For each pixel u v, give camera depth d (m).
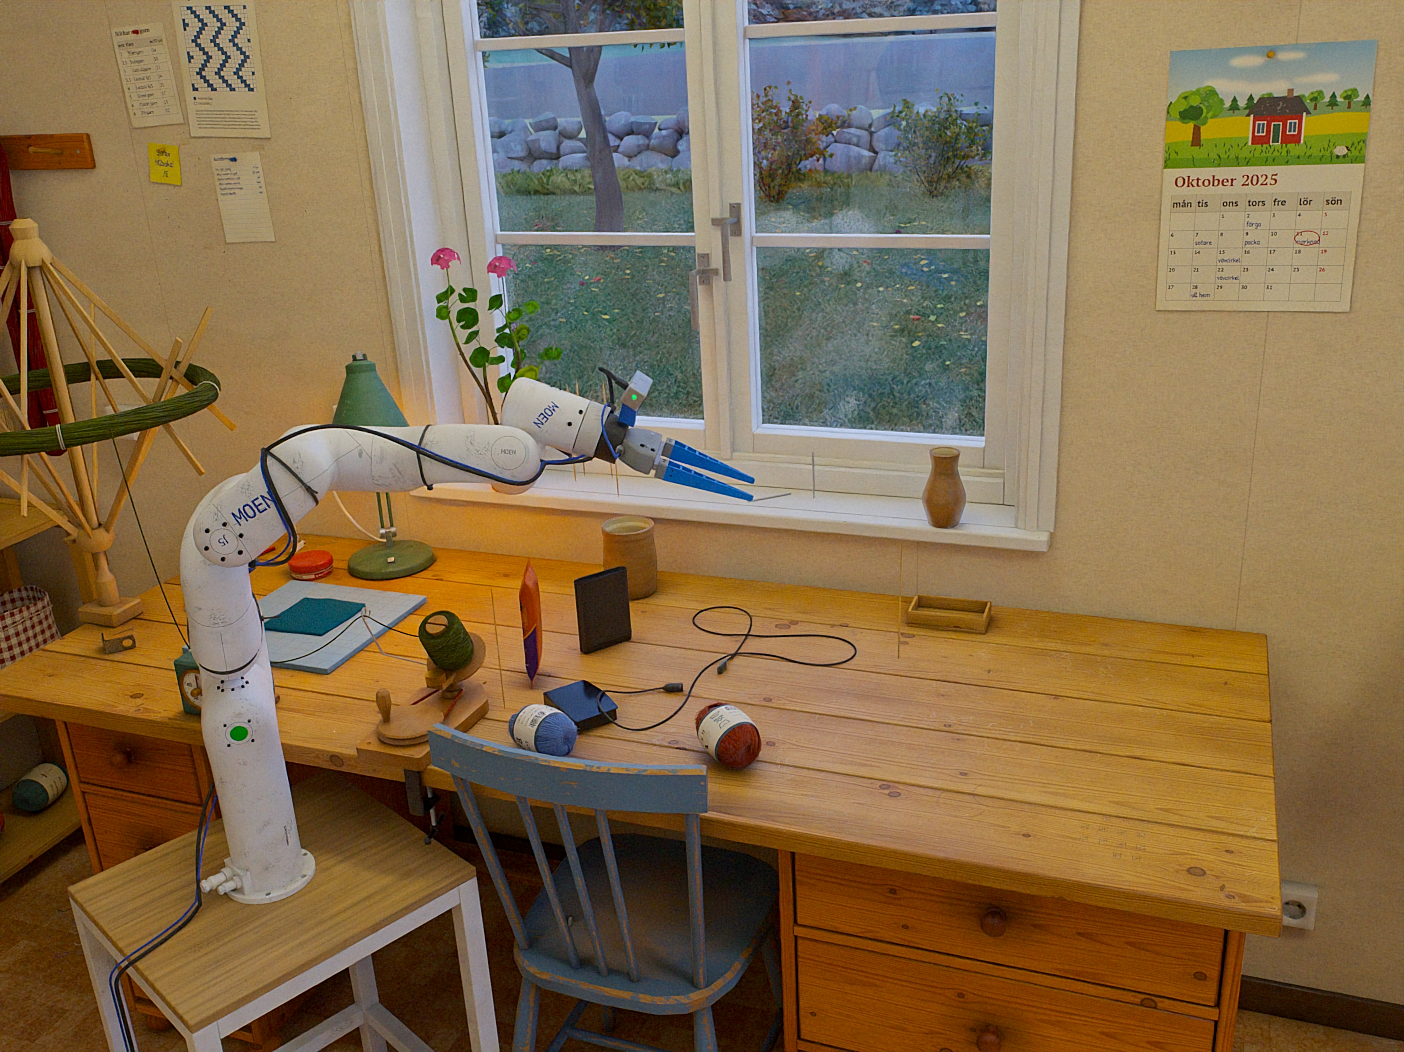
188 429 2.788
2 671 2.184
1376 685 2.082
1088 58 1.914
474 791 1.808
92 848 2.281
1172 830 1.603
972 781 1.728
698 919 1.747
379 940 1.776
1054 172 1.976
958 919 1.686
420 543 2.595
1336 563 2.038
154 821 2.195
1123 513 2.131
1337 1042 2.272
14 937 2.721
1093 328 2.045
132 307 2.726
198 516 1.587
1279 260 1.915
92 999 2.529
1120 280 2.006
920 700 1.941
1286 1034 2.295
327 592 2.407
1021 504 2.177
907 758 1.790
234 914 1.793
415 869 1.872
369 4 2.283
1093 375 2.071
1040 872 1.537
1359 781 2.146
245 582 1.703
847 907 1.743
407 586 2.446
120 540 2.978
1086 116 1.942
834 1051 1.838
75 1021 2.473
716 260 2.348
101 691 2.097
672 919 1.975
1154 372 2.036
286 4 2.352
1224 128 1.881
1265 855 1.547
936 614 2.157
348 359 2.575
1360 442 1.964
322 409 2.641
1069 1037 1.688
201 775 2.112
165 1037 2.421
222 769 1.754
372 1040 2.299
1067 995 1.667
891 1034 1.791
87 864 2.957
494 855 1.838
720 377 2.426
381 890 1.829
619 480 2.537
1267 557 2.073
